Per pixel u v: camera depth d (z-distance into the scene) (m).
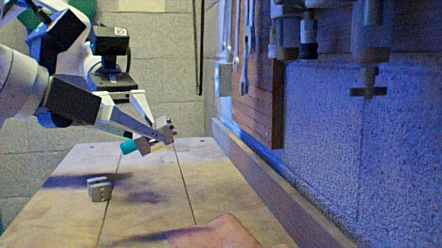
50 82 0.419
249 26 0.696
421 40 0.319
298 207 0.559
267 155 0.826
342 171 0.501
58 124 0.443
